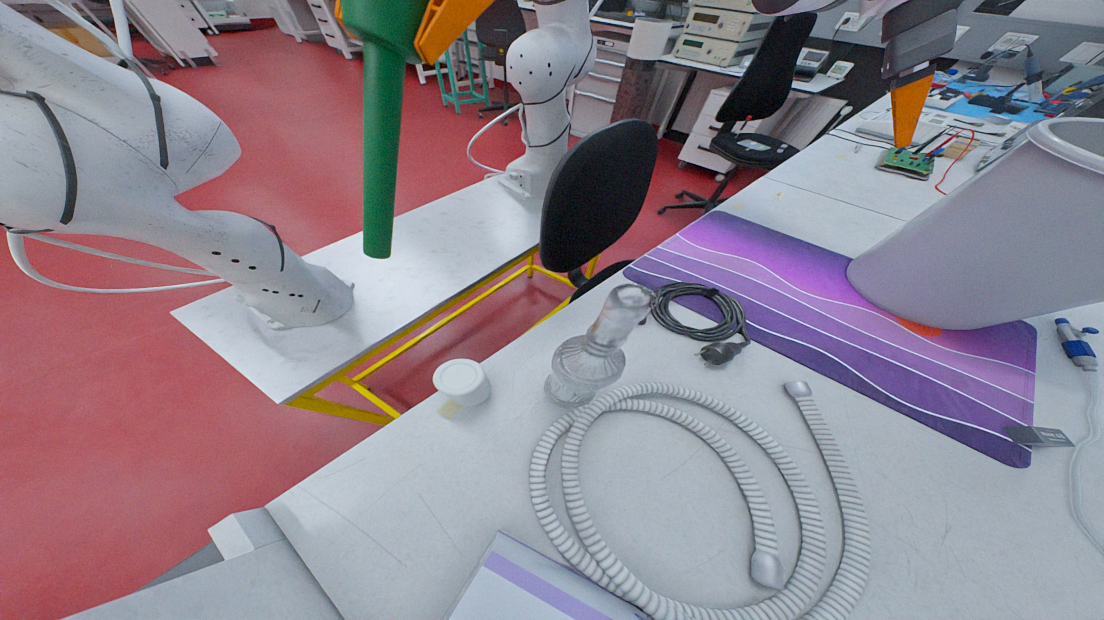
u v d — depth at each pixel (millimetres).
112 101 258
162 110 283
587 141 513
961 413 353
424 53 143
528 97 600
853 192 691
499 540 231
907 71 323
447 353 1339
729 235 555
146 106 274
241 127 2670
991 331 438
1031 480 312
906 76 320
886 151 835
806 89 1770
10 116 226
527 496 280
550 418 327
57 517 913
